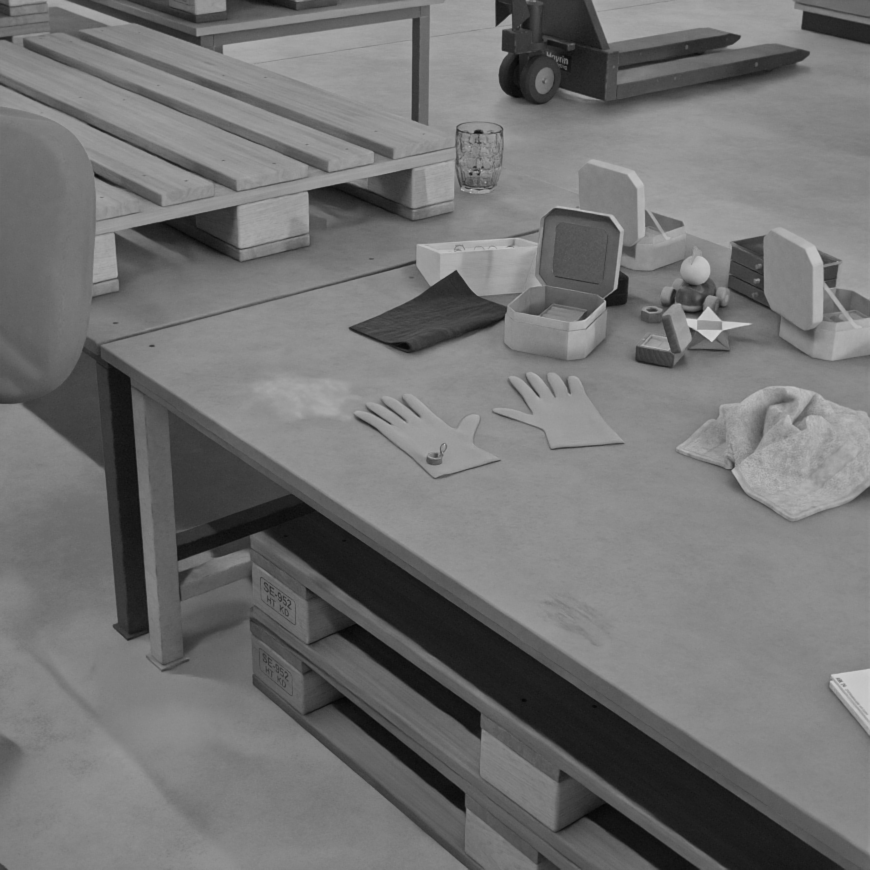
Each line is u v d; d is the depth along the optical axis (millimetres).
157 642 2499
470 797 2052
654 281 2593
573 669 1601
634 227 2577
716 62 6162
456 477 1948
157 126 2851
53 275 2056
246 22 4244
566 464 1987
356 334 2359
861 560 1786
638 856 1891
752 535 1832
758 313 2473
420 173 2817
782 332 2378
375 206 2923
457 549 1788
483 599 1696
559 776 1885
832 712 1522
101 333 2341
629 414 2125
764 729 1495
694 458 2010
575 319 2359
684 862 1883
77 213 2048
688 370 2264
